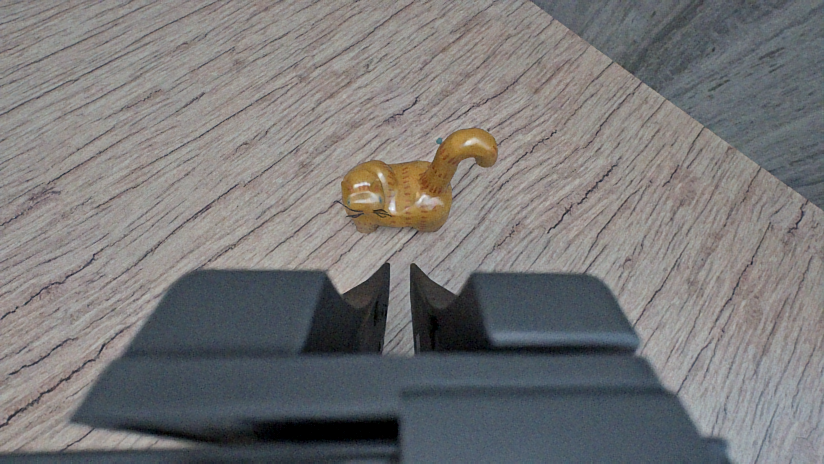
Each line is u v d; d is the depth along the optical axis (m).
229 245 0.212
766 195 0.266
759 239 0.251
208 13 0.280
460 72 0.283
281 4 0.292
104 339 0.187
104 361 0.183
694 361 0.213
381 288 0.100
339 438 0.055
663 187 0.260
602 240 0.238
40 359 0.181
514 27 0.309
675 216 0.251
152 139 0.233
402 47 0.287
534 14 0.318
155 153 0.230
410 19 0.300
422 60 0.284
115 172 0.222
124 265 0.202
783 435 0.202
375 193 0.176
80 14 0.267
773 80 0.234
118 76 0.249
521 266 0.225
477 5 0.315
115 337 0.188
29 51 0.250
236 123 0.245
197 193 0.222
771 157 0.267
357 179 0.174
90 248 0.203
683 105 0.288
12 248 0.199
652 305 0.224
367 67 0.275
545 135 0.267
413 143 0.253
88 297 0.194
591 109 0.282
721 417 0.203
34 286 0.193
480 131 0.141
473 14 0.310
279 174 0.233
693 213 0.254
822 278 0.244
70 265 0.199
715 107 0.271
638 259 0.236
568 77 0.293
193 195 0.222
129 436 0.172
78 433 0.171
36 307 0.189
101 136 0.231
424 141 0.254
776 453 0.198
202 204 0.220
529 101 0.279
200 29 0.273
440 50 0.290
